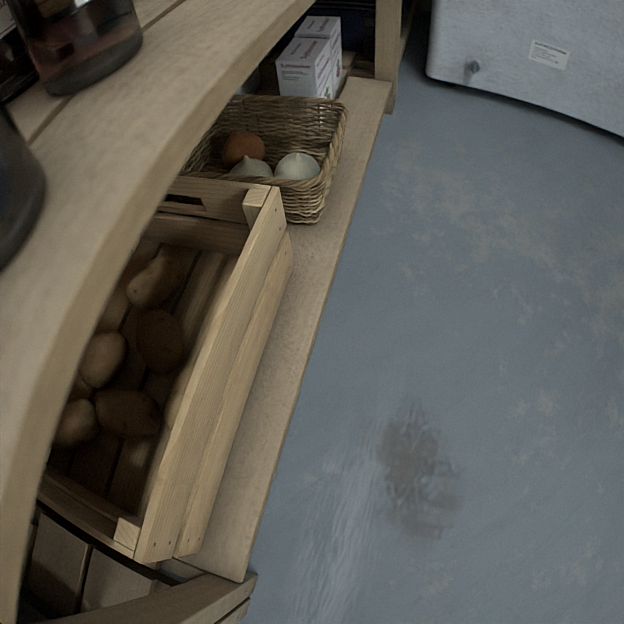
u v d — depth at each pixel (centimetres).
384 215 75.3
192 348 52.4
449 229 73.3
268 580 47.4
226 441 43.6
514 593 43.6
